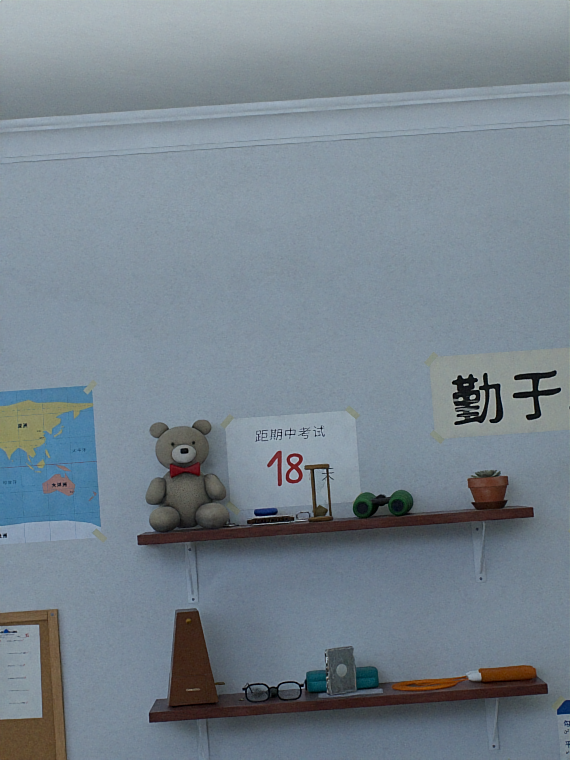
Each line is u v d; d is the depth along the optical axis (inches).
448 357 142.86
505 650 141.29
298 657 141.13
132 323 142.90
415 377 142.77
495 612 141.50
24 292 143.00
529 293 143.31
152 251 143.32
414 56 129.36
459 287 143.30
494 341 143.02
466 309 143.18
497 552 141.83
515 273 143.42
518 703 141.01
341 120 143.19
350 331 142.99
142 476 142.04
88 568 141.49
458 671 141.15
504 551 141.84
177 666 134.64
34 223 143.40
